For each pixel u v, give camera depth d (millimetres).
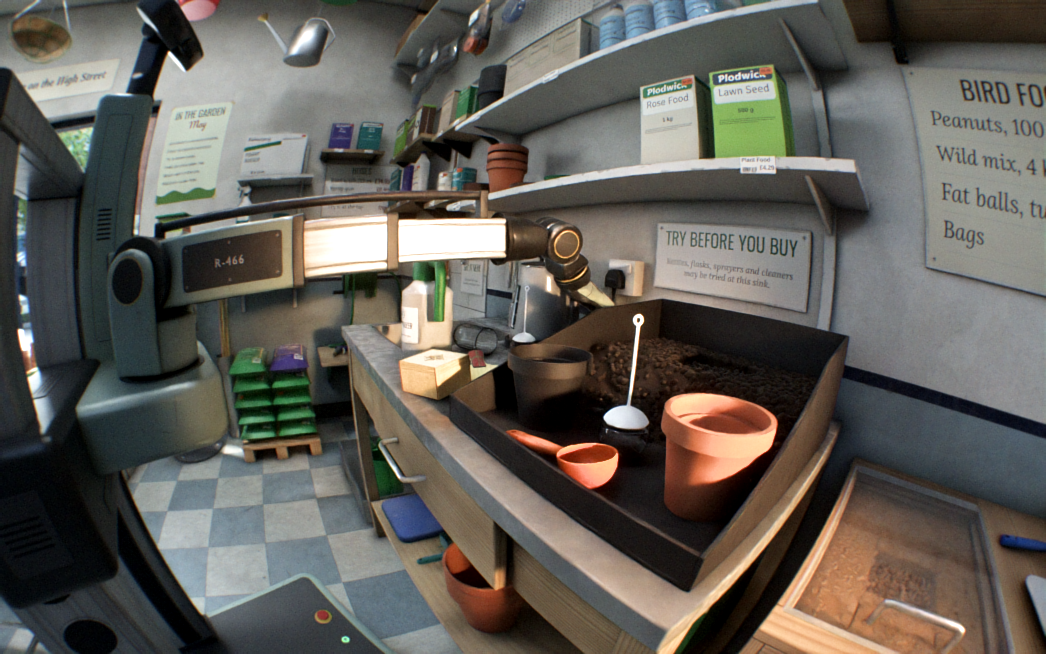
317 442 1855
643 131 627
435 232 495
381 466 1488
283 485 1494
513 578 399
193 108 1217
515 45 1241
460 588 681
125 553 267
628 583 238
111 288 207
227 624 455
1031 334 197
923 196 353
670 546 236
